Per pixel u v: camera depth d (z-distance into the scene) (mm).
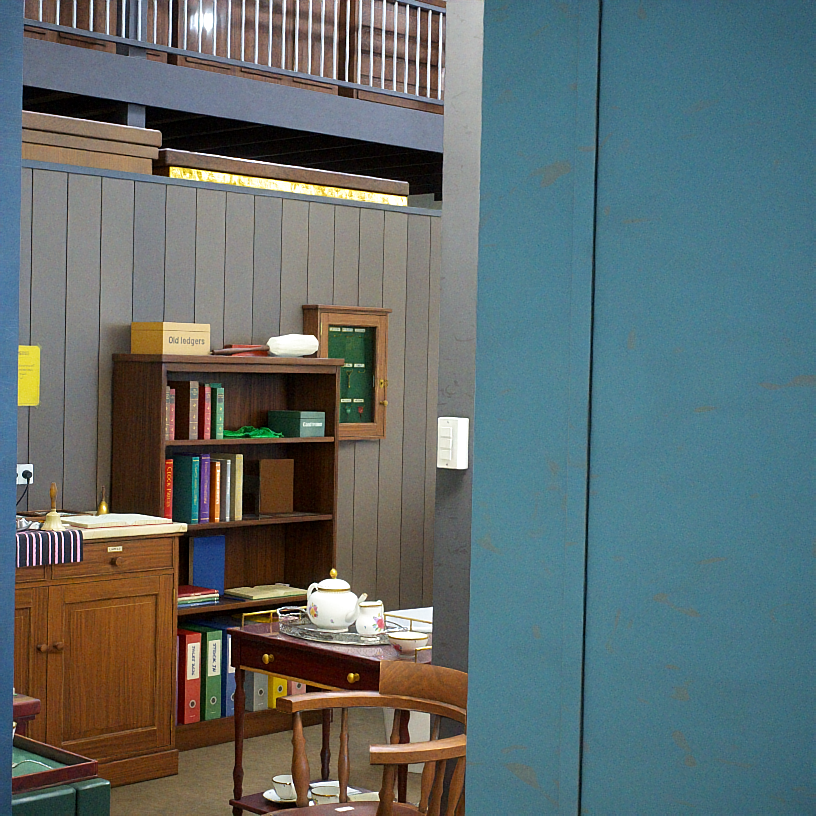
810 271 943
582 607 1095
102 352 6023
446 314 3759
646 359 1050
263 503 6437
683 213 1024
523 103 1148
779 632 962
